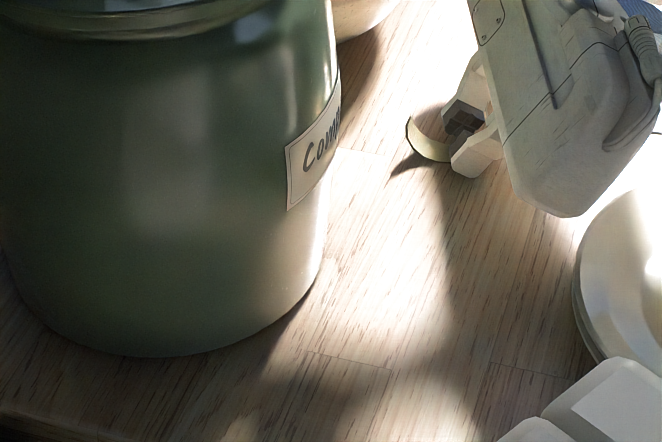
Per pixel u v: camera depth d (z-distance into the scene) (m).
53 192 0.549
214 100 0.525
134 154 0.530
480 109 0.736
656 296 0.629
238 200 0.559
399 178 0.722
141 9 0.495
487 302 0.650
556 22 0.653
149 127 0.524
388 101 0.775
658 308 0.623
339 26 0.755
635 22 0.618
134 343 0.610
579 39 0.629
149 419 0.596
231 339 0.621
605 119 0.601
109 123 0.522
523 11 0.685
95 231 0.557
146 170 0.536
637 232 0.657
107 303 0.591
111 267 0.572
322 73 0.572
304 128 0.569
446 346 0.628
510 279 0.662
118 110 0.518
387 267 0.669
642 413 0.330
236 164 0.548
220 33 0.517
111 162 0.533
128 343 0.611
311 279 0.649
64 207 0.552
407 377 0.613
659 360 0.595
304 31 0.546
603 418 0.329
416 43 0.820
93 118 0.521
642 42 0.608
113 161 0.532
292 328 0.638
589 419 0.329
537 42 0.667
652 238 0.657
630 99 0.601
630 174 0.722
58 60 0.511
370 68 0.801
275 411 0.599
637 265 0.643
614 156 0.613
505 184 0.717
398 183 0.719
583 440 0.326
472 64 0.727
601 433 0.325
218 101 0.526
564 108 0.619
